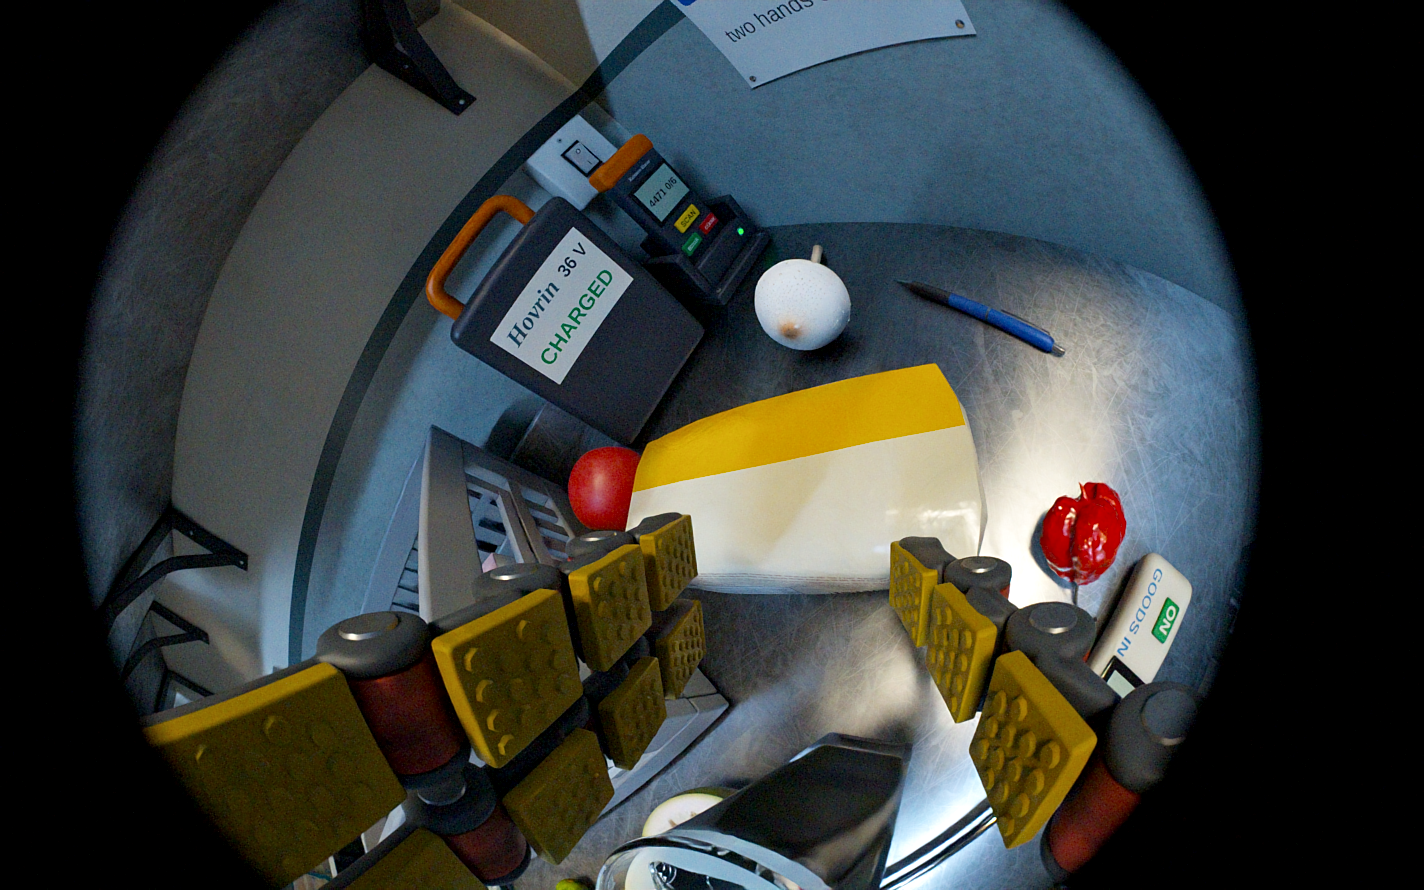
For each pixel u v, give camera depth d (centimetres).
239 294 16.8
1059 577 9.4
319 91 10.7
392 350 30.5
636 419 34.6
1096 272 10.3
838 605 17.3
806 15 10.9
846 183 25.8
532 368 27.5
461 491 22.9
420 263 28.9
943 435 11.4
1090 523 7.1
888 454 12.6
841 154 22.9
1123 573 6.5
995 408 15.0
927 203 21.5
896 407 13.1
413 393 33.4
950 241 20.2
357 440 31.0
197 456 17.0
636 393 33.6
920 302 20.8
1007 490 13.2
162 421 10.8
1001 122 9.7
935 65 9.5
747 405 19.1
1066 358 12.0
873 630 15.4
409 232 26.8
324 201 19.6
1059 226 12.4
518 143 28.6
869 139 19.5
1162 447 5.9
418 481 30.2
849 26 10.2
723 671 19.8
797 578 14.4
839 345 24.5
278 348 22.1
